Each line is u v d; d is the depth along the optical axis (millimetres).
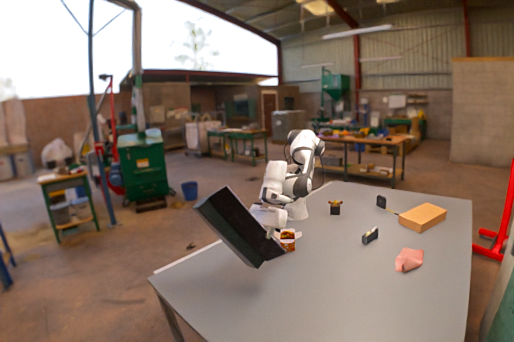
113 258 2124
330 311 850
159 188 3735
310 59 12515
